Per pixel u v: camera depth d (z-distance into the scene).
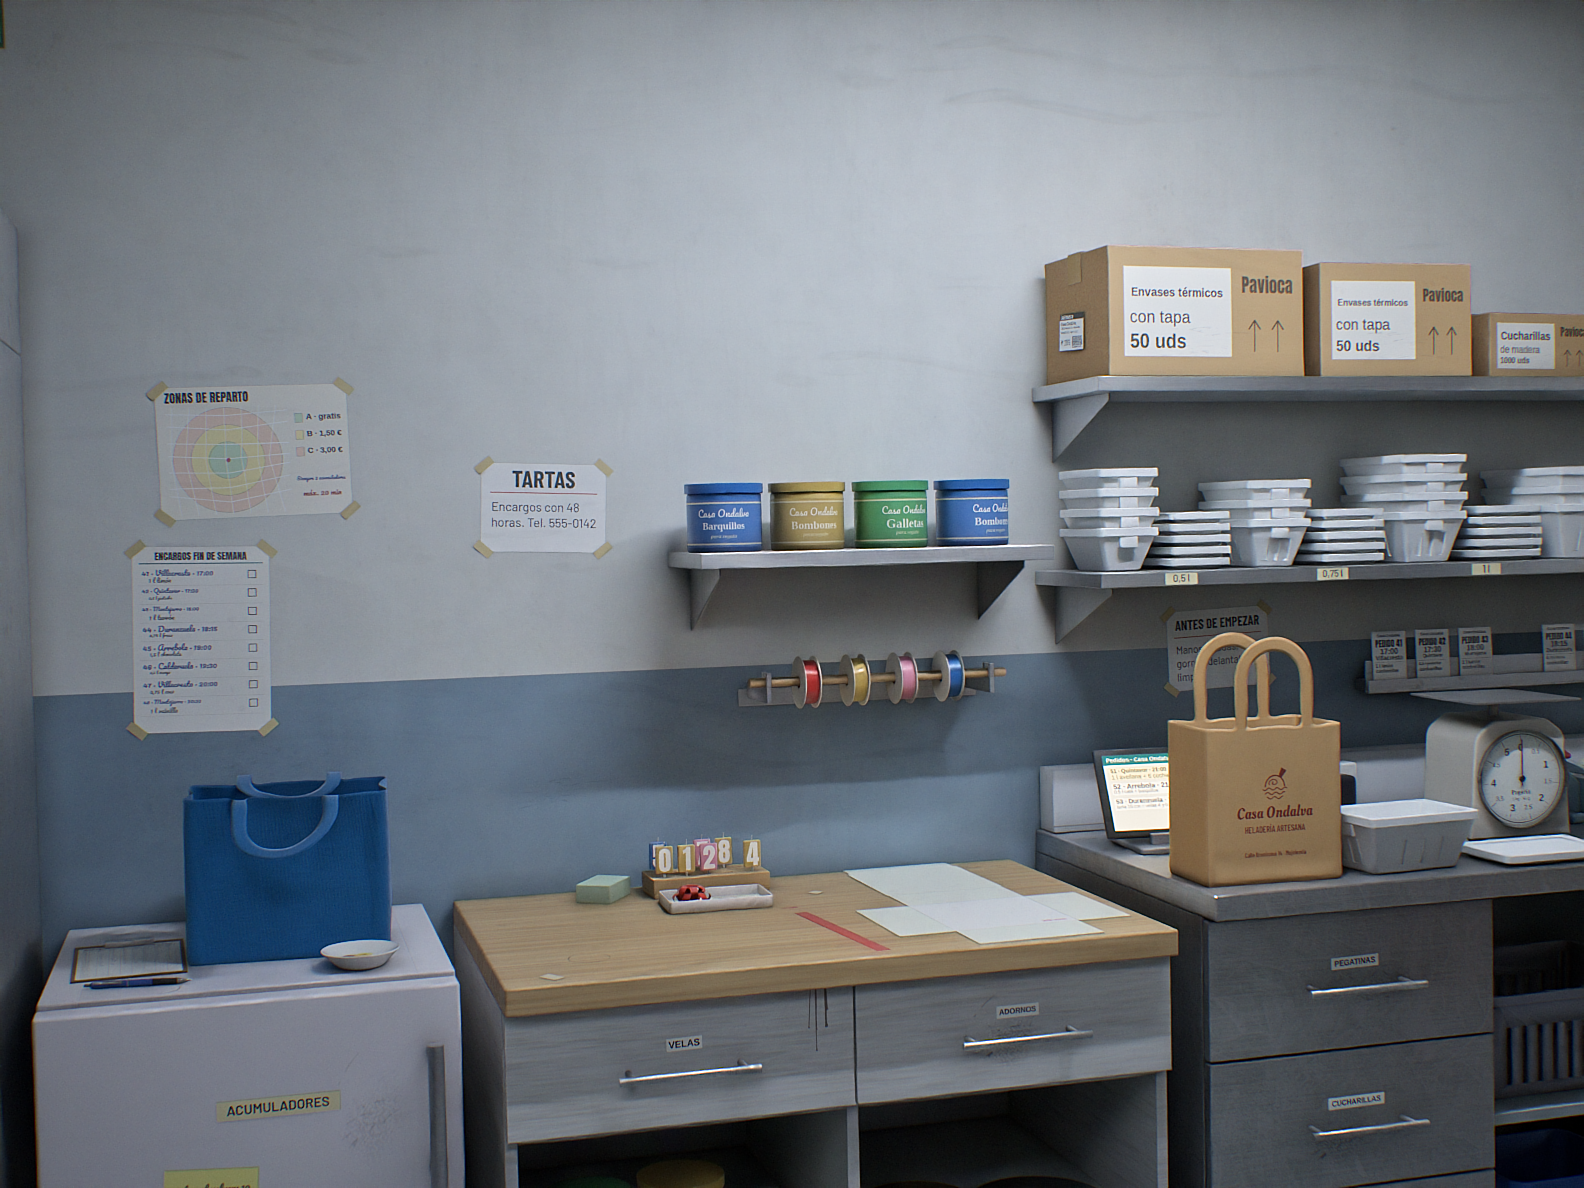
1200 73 3.492
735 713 3.276
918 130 3.342
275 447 3.051
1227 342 3.232
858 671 3.181
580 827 3.206
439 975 2.640
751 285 3.265
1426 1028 2.933
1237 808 2.865
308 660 3.074
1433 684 3.558
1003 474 3.404
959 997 2.737
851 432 3.322
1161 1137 2.855
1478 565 3.362
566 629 3.191
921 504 3.169
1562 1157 3.355
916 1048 2.720
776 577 3.291
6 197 2.930
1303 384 3.256
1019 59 3.392
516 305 3.153
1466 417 3.669
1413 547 3.383
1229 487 3.342
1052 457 3.427
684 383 3.236
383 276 3.092
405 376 3.106
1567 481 3.438
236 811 2.672
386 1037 2.565
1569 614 3.747
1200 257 3.212
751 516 3.089
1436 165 3.636
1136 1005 2.816
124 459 2.988
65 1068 2.452
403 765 3.121
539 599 3.177
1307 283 3.326
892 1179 3.089
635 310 3.209
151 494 3.001
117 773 2.997
